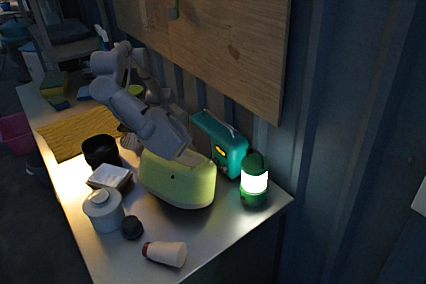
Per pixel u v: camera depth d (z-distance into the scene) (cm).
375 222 78.4
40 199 203.3
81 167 108.5
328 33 68.2
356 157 73.3
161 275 75.4
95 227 84.5
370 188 75.6
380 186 73.0
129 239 84.0
